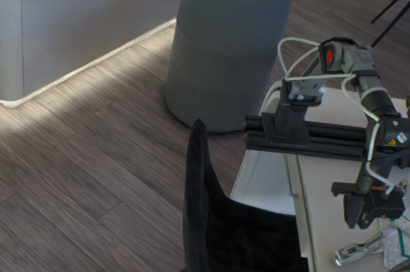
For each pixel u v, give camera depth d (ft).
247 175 7.547
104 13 9.080
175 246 7.642
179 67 8.488
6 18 7.871
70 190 8.265
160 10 10.041
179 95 8.769
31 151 8.758
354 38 10.781
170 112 9.306
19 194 8.225
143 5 9.623
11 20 7.906
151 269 7.420
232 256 5.739
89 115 9.260
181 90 8.674
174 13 10.391
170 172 8.475
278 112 5.172
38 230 7.825
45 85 9.234
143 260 7.508
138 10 9.619
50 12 8.263
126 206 8.075
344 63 3.873
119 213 7.998
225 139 8.914
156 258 7.525
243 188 7.744
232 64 7.871
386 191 3.358
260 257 5.715
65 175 8.447
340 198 4.886
